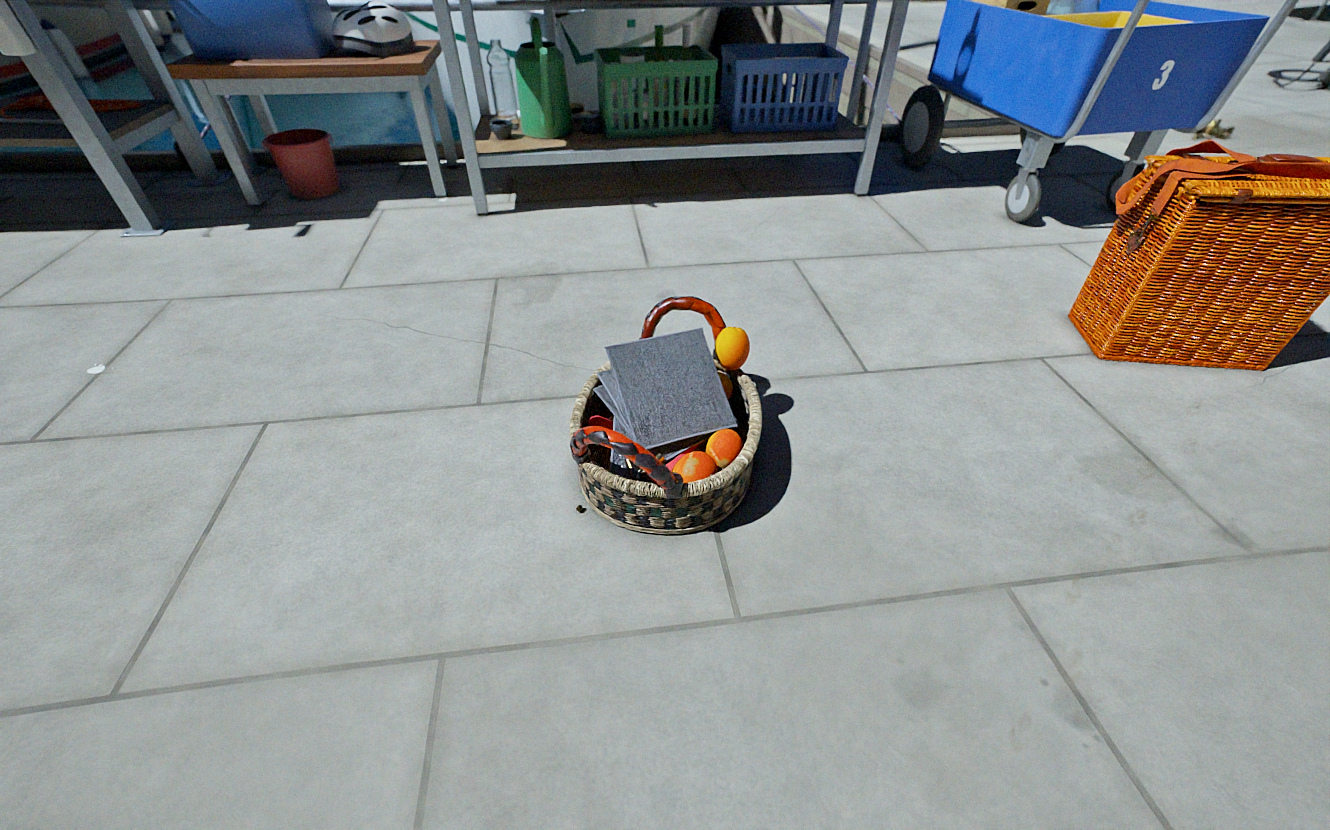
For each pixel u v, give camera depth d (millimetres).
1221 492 1139
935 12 5957
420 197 2264
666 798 750
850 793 754
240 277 1786
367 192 2304
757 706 837
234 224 2076
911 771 773
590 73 3101
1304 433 1264
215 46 1904
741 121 2284
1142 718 825
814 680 865
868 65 4316
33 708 839
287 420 1295
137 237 1991
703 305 1225
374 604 957
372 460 1203
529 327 1574
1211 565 1014
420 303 1669
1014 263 1855
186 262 1858
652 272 1803
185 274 1799
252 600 962
